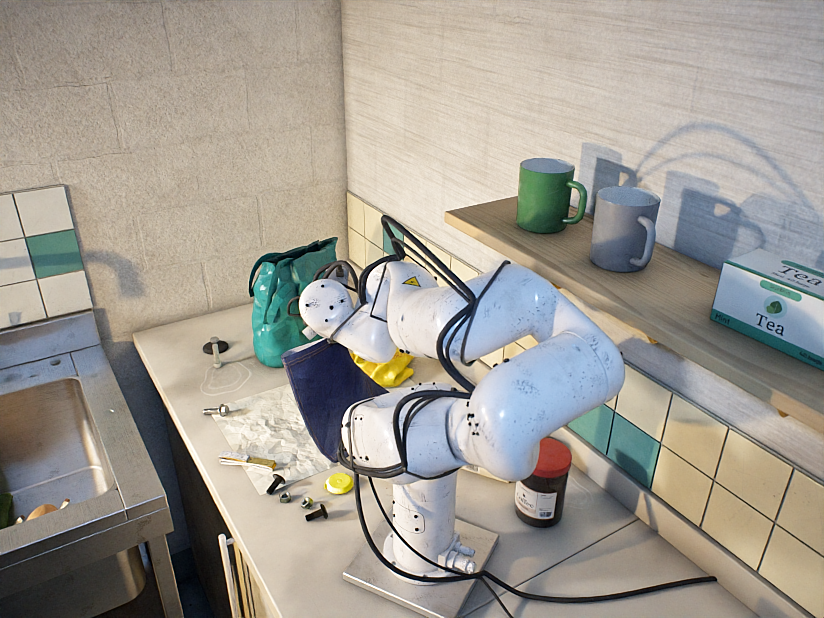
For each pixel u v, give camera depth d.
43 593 1.237
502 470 0.674
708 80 0.890
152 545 1.284
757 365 0.731
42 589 1.233
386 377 1.509
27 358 1.594
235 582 1.526
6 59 1.354
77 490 1.603
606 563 1.103
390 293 0.872
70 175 1.502
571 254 0.981
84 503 1.208
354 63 1.676
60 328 1.605
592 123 1.076
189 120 1.586
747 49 0.835
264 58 1.618
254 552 1.116
